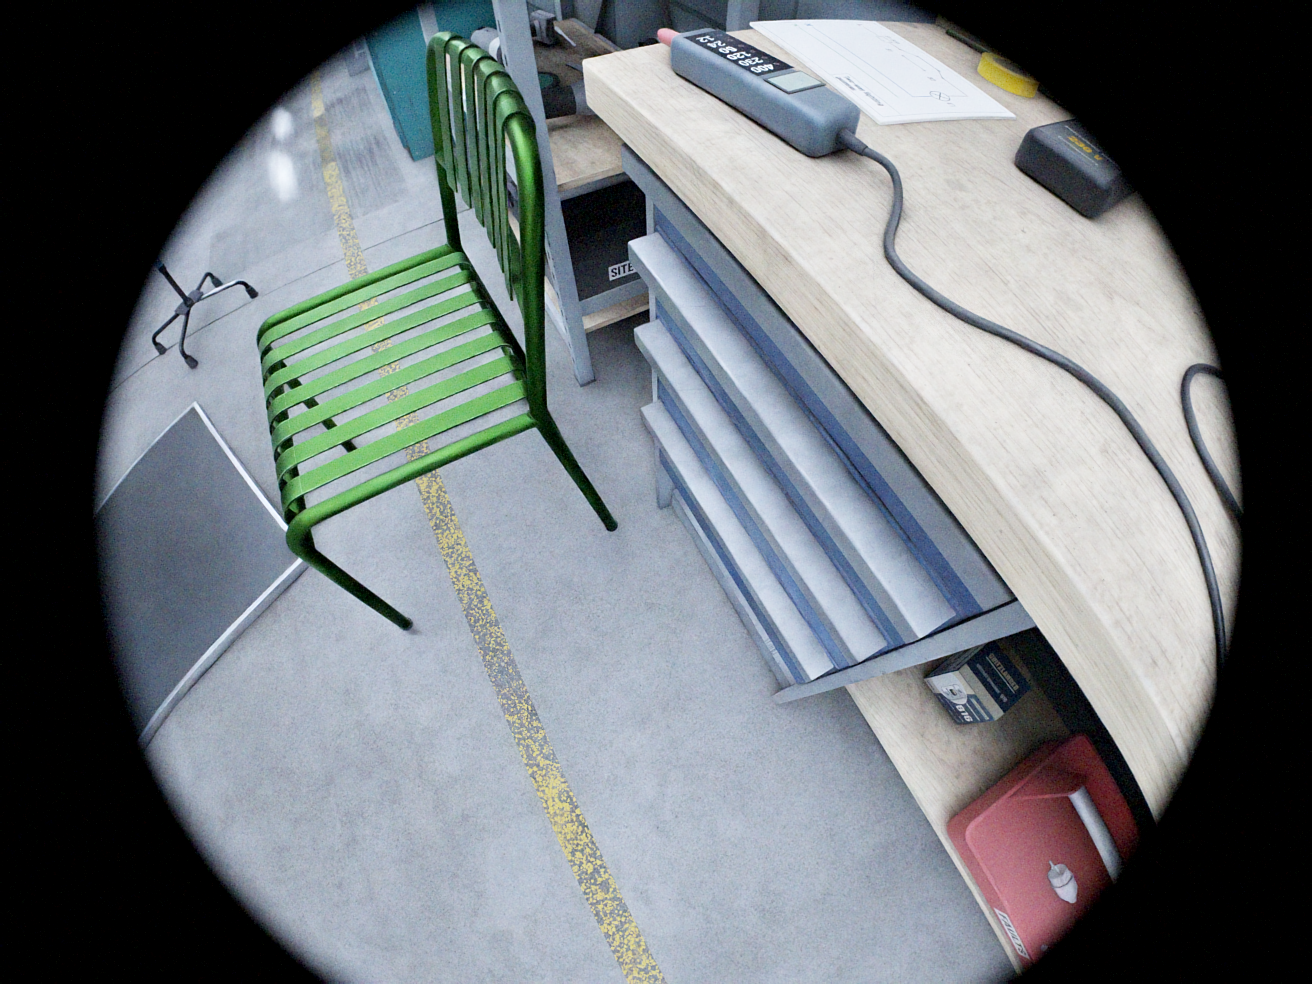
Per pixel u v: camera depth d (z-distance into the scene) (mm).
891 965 780
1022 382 230
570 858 860
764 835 877
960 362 234
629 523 1124
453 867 849
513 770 920
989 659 702
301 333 1364
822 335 275
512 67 613
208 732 925
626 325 1359
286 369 739
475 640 1018
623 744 941
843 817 888
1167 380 235
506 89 443
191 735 919
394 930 798
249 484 1128
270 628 1020
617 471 1177
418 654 1005
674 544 1104
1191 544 196
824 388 307
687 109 327
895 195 276
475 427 1226
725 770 923
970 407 224
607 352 1321
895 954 788
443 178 746
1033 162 295
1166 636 180
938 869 846
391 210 1591
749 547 656
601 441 1210
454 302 795
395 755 925
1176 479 204
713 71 316
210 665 980
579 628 1029
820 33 393
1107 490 207
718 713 964
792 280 276
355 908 810
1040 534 200
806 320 282
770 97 293
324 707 958
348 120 1899
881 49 383
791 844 870
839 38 389
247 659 991
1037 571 208
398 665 995
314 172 1726
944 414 222
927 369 232
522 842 870
